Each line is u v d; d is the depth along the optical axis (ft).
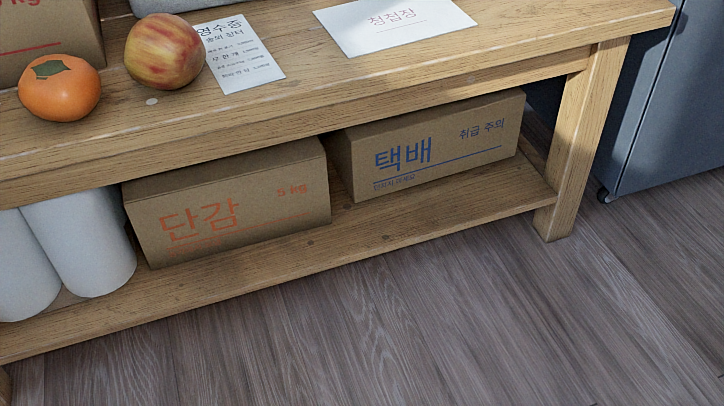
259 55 2.380
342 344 3.181
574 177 3.277
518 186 3.396
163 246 2.963
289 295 3.407
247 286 2.968
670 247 3.576
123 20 2.605
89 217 2.652
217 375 3.076
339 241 3.150
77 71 2.041
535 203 3.313
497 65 2.450
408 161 3.267
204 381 3.054
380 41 2.423
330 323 3.272
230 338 3.223
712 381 2.985
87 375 3.094
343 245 3.130
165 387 3.037
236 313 3.332
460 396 2.964
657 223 3.708
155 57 2.075
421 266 3.525
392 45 2.400
